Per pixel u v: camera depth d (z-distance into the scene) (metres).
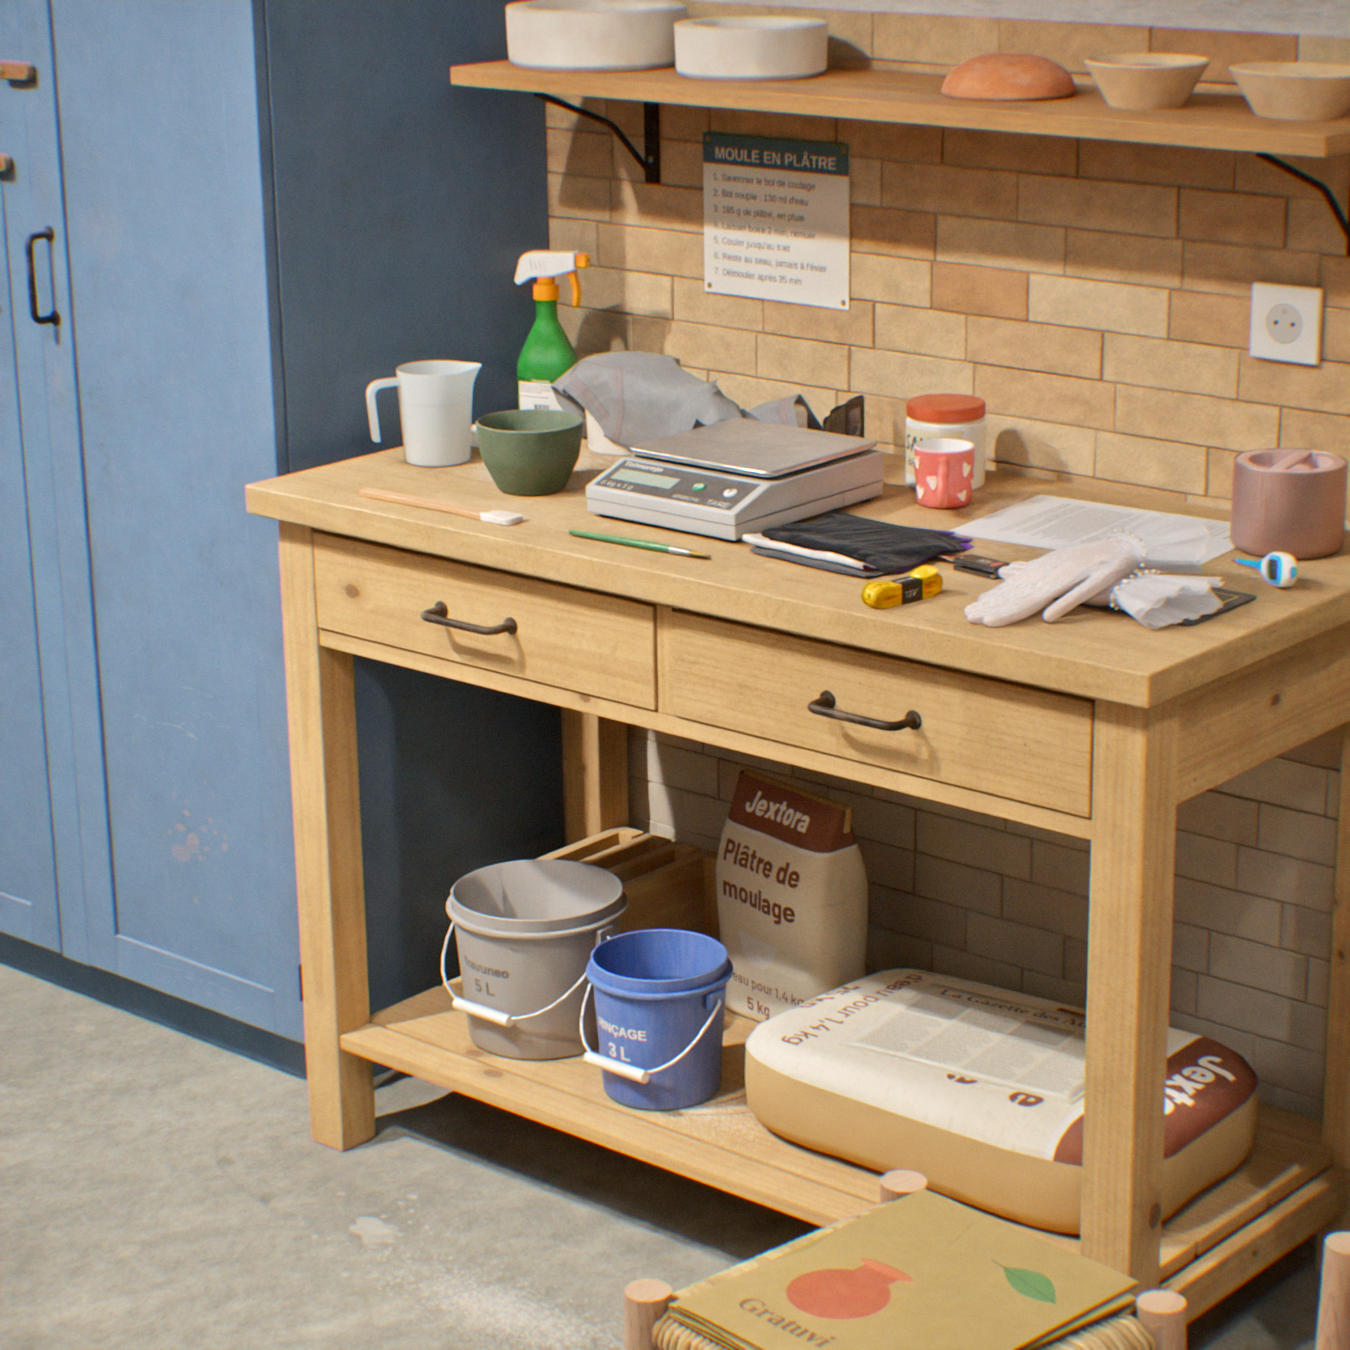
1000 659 2.993
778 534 3.303
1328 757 3.480
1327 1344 2.686
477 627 3.456
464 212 3.949
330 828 3.775
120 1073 4.140
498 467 3.576
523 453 3.554
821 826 3.744
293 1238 3.677
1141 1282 3.128
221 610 3.928
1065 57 3.493
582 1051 3.783
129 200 3.859
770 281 3.846
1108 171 3.492
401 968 4.117
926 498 3.504
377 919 4.065
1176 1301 2.609
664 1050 3.595
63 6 3.856
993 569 3.207
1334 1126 3.498
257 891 4.014
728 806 4.107
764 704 3.249
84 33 3.841
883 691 3.138
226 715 3.971
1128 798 2.969
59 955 4.421
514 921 3.699
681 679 3.320
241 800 3.991
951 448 3.541
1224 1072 3.416
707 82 3.560
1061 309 3.576
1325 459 3.304
